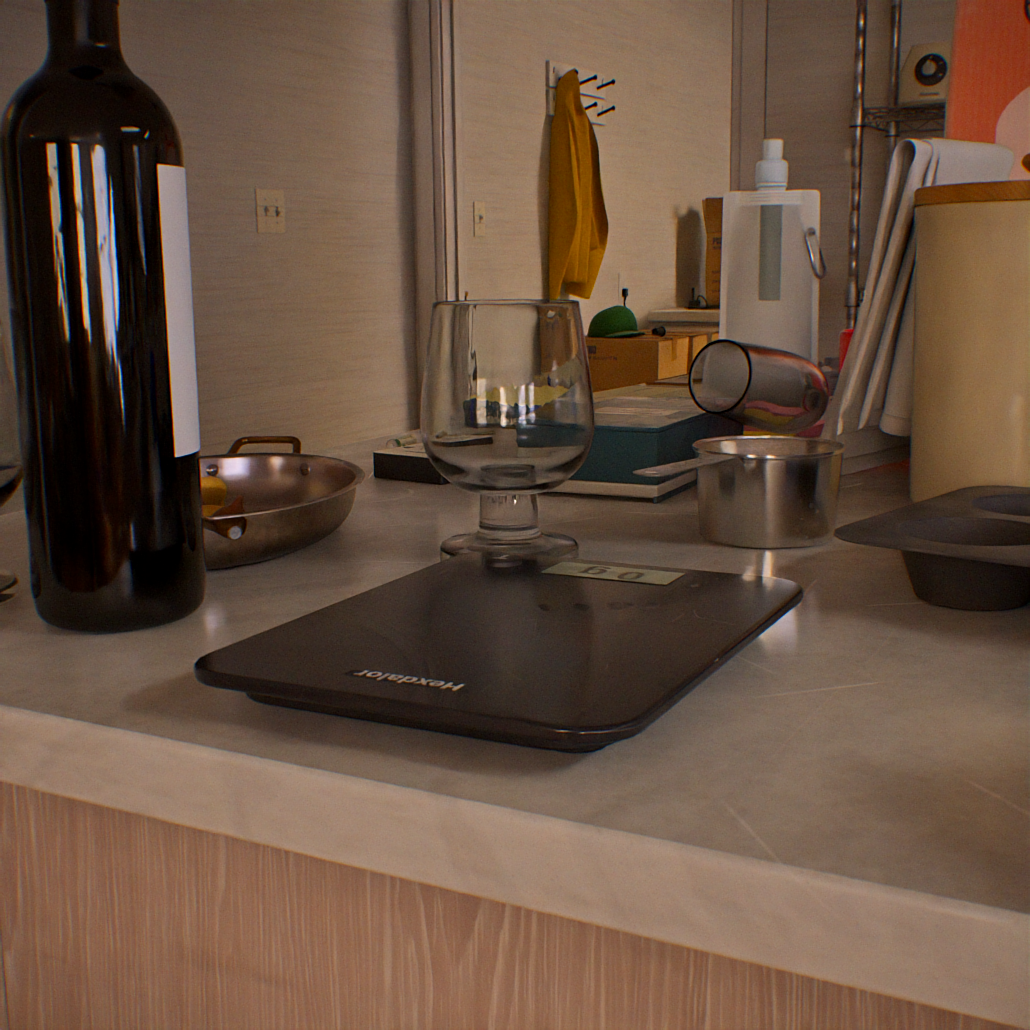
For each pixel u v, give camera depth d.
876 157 3.582
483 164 4.628
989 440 0.802
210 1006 0.507
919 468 0.853
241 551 0.707
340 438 4.042
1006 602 0.611
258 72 3.600
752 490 0.744
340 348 4.007
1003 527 0.657
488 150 4.650
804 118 3.655
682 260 6.207
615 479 0.904
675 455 0.920
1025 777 0.420
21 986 0.558
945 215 0.804
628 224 5.674
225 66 3.488
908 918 0.345
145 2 3.232
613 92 5.454
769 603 0.561
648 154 5.793
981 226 0.786
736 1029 0.402
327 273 3.925
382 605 0.566
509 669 0.475
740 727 0.467
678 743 0.453
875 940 0.350
